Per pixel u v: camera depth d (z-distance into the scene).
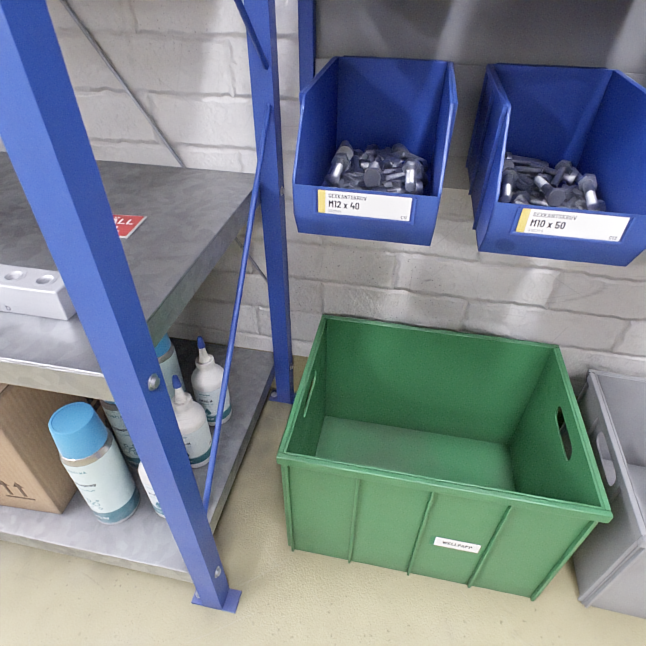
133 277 0.464
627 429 0.815
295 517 0.669
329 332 0.802
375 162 0.520
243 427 0.782
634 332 0.753
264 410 0.964
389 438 0.907
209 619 0.659
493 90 0.468
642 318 0.734
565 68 0.528
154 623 0.654
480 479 0.838
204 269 0.519
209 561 0.579
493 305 0.773
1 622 0.652
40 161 0.245
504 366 0.774
